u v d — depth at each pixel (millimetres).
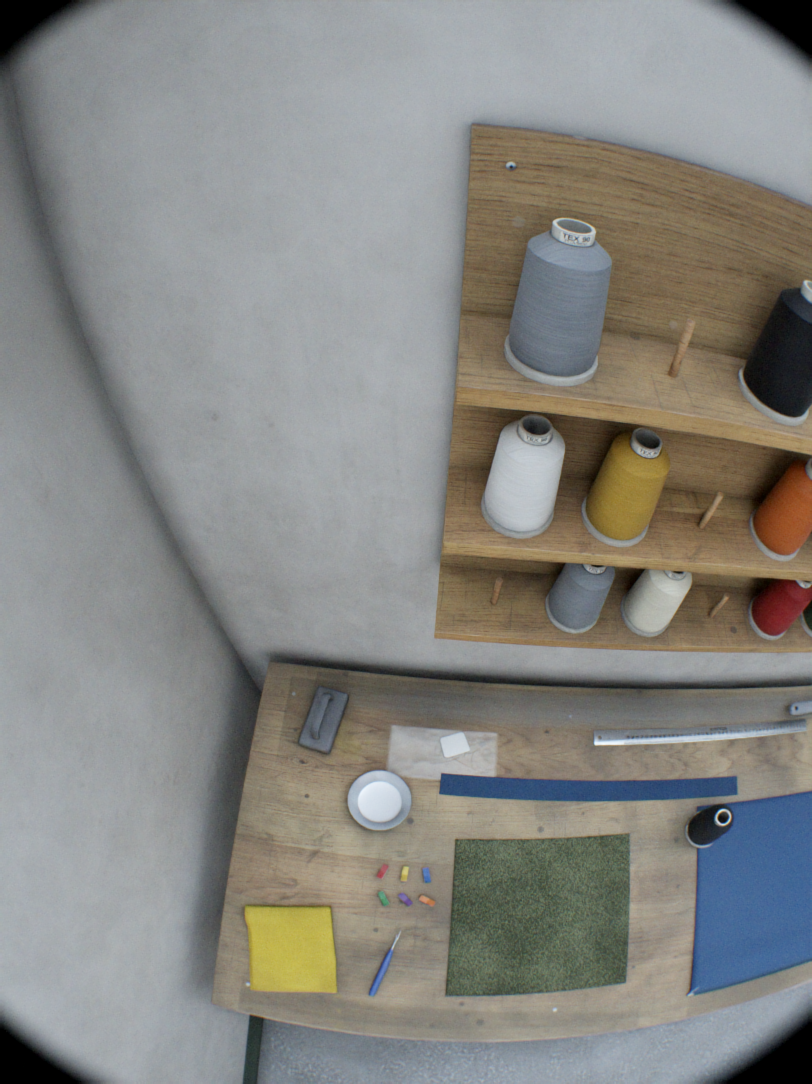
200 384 566
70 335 488
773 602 652
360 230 416
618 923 773
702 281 390
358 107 326
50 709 500
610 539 548
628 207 352
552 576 754
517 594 739
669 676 1041
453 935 781
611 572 639
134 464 670
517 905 810
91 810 563
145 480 704
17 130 303
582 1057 1131
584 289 341
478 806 923
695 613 716
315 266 447
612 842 867
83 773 555
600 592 637
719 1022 1122
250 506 730
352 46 283
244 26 265
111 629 637
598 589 631
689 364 429
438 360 519
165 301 480
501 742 993
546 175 344
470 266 419
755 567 534
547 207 366
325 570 836
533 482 499
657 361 428
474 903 816
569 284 339
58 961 419
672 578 625
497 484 525
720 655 955
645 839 865
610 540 547
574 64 276
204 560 852
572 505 581
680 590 625
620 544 546
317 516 733
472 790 939
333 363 534
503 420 550
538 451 483
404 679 1069
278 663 1086
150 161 359
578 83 288
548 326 369
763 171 304
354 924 795
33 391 445
